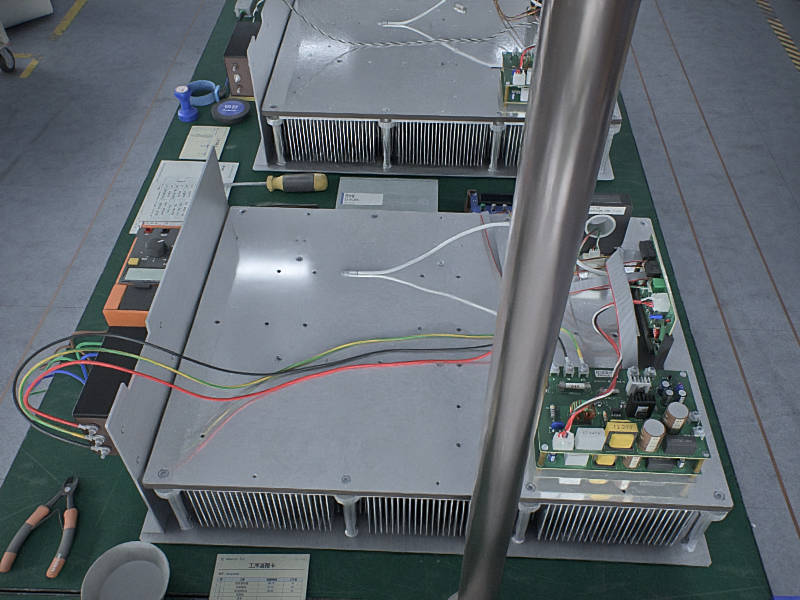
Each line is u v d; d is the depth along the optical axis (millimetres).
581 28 281
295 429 806
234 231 1029
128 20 3408
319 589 811
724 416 1924
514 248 377
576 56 289
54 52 3203
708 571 828
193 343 889
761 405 1949
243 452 786
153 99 2957
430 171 1313
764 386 1991
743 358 2056
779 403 1953
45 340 2095
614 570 827
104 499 885
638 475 769
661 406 778
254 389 843
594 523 810
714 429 955
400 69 1332
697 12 3475
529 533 846
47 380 1998
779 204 2515
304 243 1012
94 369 756
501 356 438
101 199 2525
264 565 828
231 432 803
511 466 517
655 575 824
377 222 1043
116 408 701
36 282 2252
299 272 973
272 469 772
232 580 816
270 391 841
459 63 1347
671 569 829
